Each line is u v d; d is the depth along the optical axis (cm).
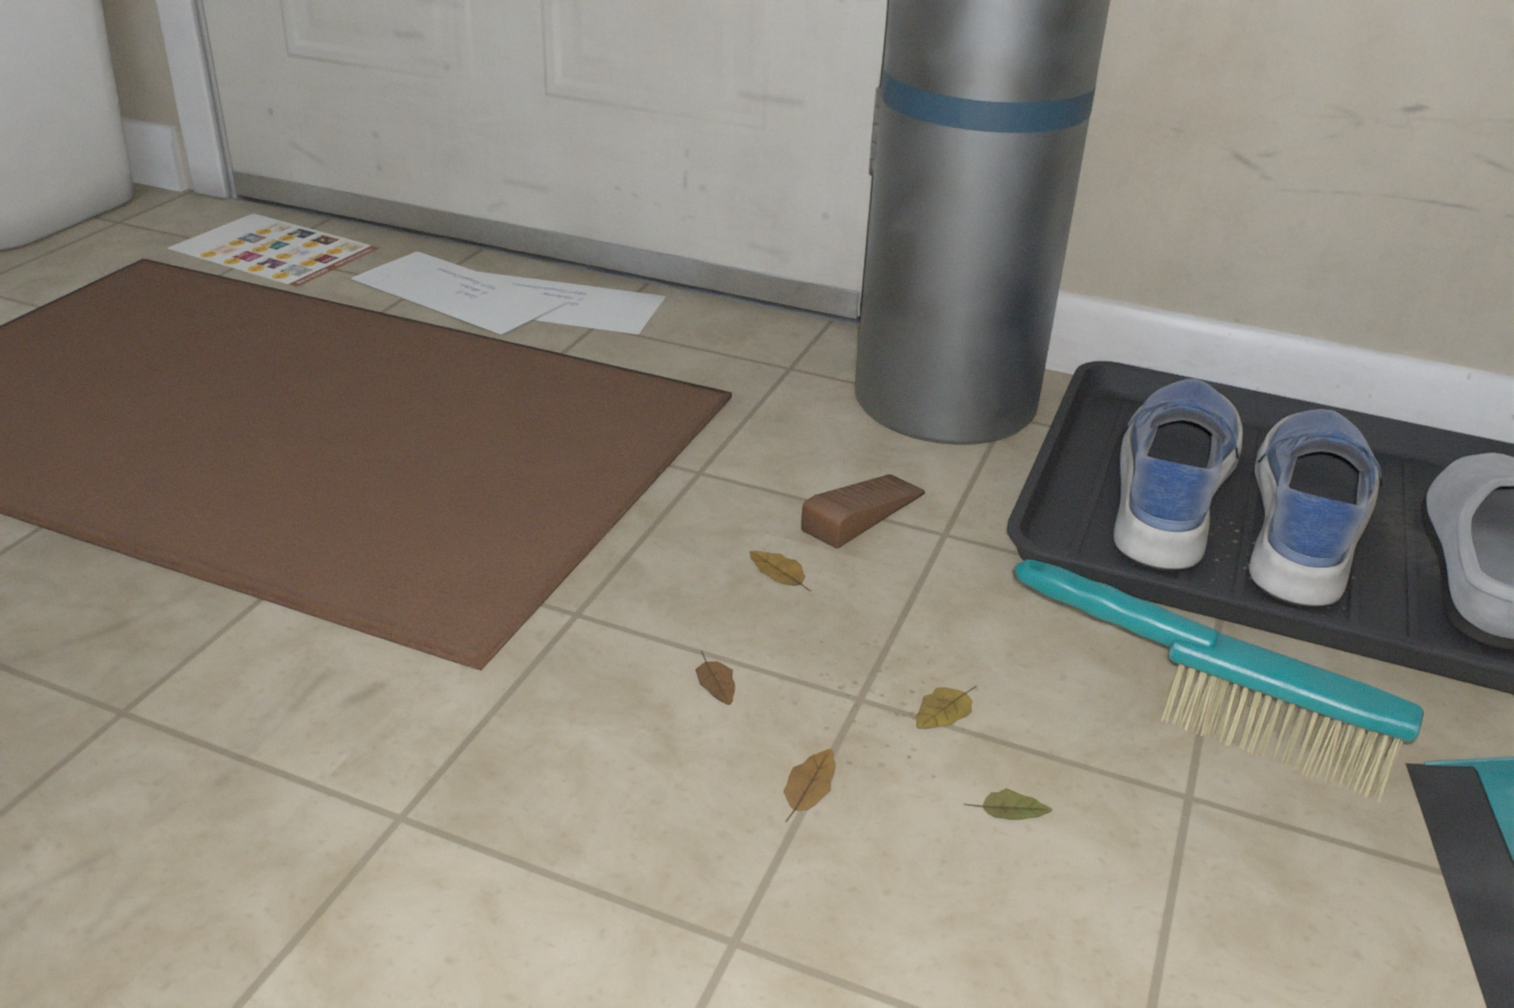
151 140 169.9
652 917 75.1
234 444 116.8
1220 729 89.1
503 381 128.5
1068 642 97.7
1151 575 99.9
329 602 97.9
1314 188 118.1
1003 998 71.2
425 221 159.8
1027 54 102.0
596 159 146.4
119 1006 68.8
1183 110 119.2
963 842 80.6
